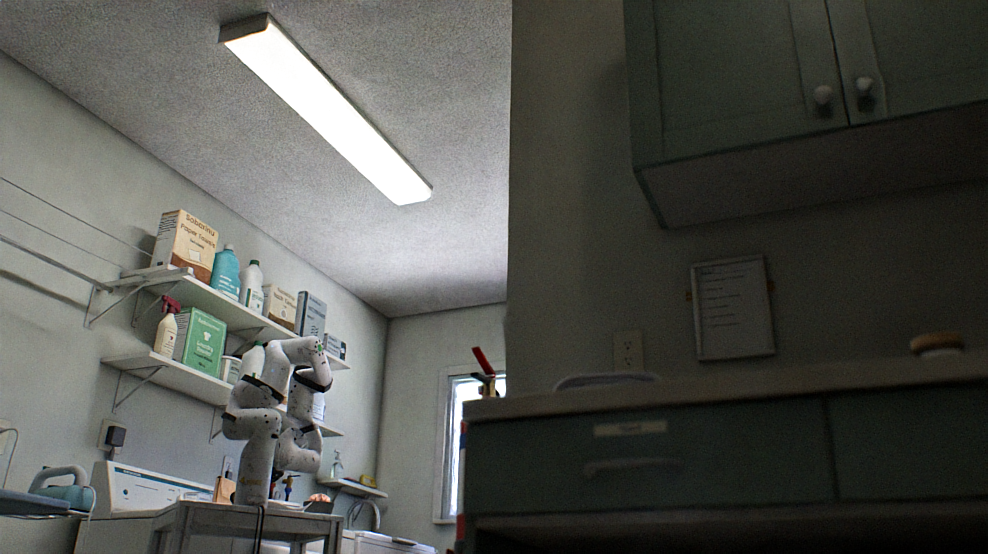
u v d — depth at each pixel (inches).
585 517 47.71
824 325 68.40
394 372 198.94
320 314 162.09
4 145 112.85
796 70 65.86
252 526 86.31
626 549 59.55
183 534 82.60
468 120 127.24
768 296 71.27
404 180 138.98
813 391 44.25
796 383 44.60
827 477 42.75
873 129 62.18
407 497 184.27
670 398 47.06
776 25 68.28
